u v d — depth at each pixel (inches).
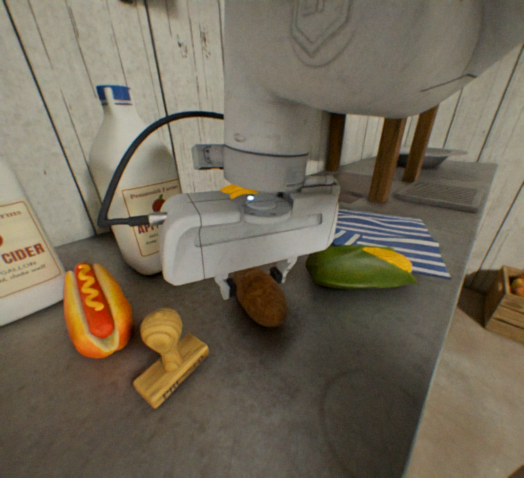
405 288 12.65
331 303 11.70
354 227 19.85
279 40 4.44
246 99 6.10
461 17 3.78
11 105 14.06
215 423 7.11
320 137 39.05
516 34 5.12
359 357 9.01
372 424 7.02
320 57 3.74
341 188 31.35
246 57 5.55
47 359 9.14
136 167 11.43
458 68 5.07
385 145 23.24
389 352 9.19
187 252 7.76
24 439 6.82
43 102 16.40
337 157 40.75
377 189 25.24
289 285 13.03
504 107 44.10
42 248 10.86
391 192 29.37
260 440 6.71
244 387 8.06
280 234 9.40
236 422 7.12
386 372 8.46
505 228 49.88
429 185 29.73
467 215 22.03
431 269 14.11
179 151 22.41
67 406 7.60
